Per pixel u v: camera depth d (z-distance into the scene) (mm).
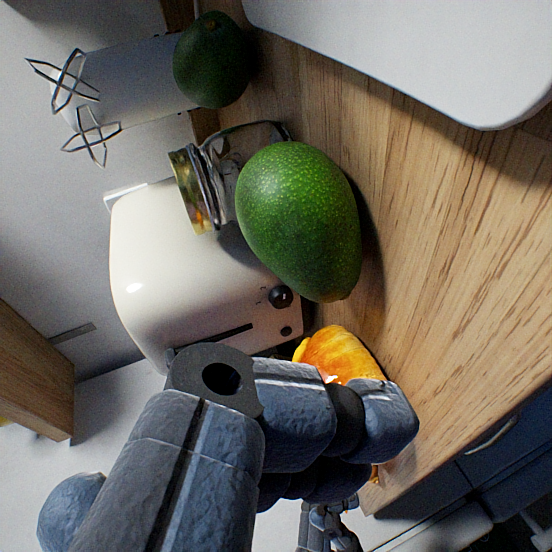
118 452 665
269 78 246
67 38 383
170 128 515
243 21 251
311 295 190
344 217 166
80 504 59
